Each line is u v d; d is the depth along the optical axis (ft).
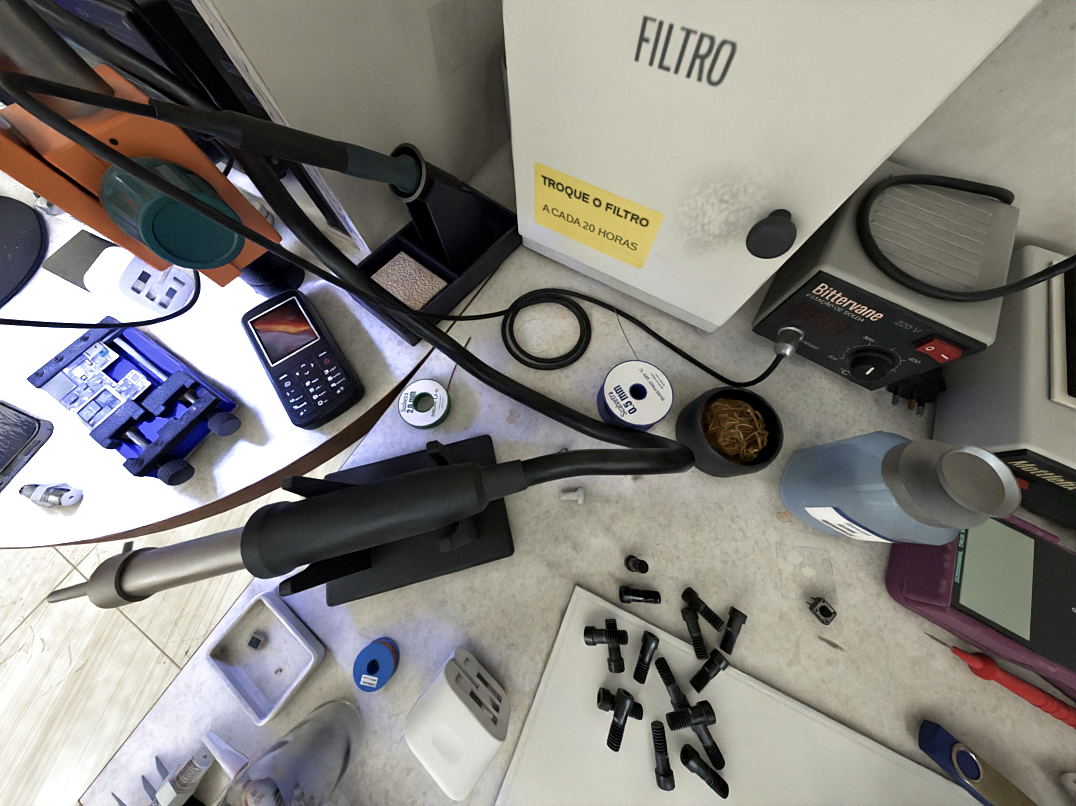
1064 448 0.672
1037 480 0.714
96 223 0.648
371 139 0.840
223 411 0.884
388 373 0.961
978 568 0.674
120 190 0.595
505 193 1.219
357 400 0.907
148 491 0.844
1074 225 0.925
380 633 0.735
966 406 0.816
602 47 0.526
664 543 0.800
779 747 0.658
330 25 0.657
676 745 0.659
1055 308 0.781
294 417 0.856
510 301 1.050
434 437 0.893
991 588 0.662
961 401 0.833
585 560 0.787
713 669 0.680
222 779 0.650
